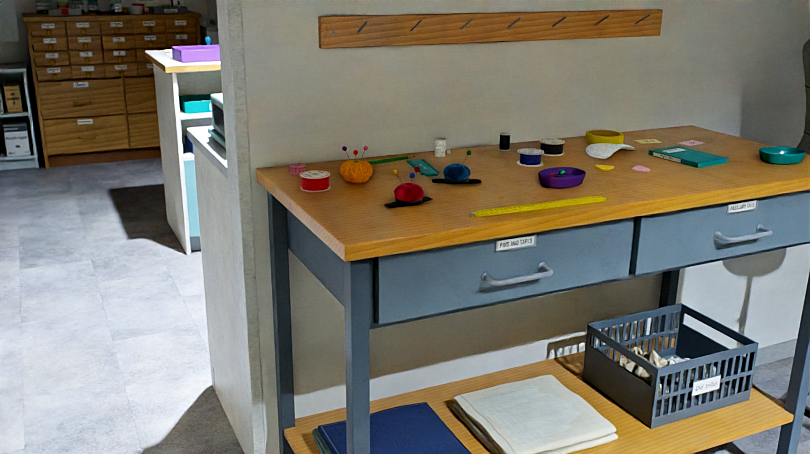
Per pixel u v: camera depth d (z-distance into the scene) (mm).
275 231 1814
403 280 1424
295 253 1796
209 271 2423
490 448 1895
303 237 1723
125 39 5226
